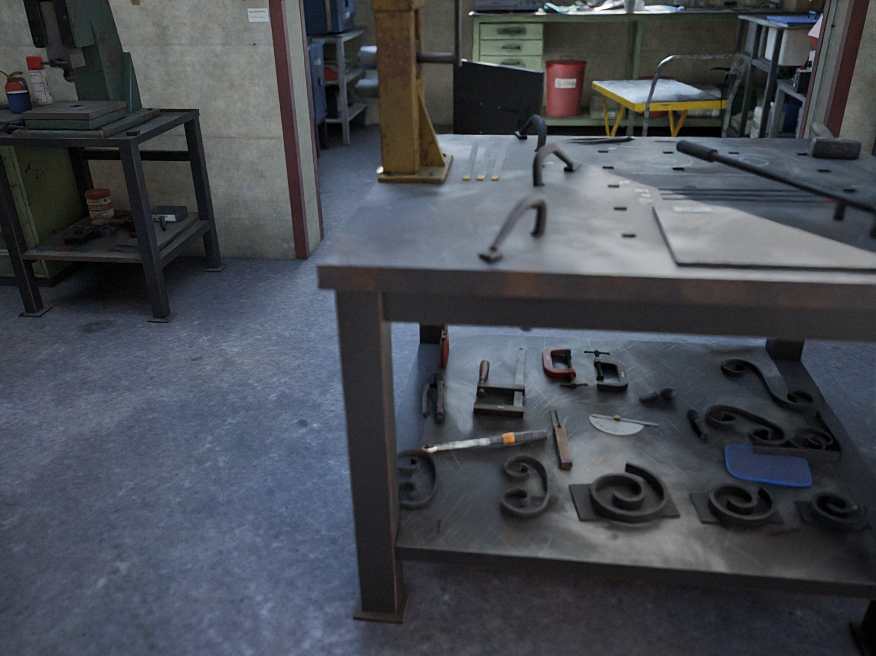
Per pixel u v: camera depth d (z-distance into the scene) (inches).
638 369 83.30
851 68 111.87
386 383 52.75
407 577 66.75
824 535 59.15
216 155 131.17
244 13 119.76
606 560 57.11
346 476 79.94
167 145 131.52
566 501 63.36
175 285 128.07
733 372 81.18
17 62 128.27
